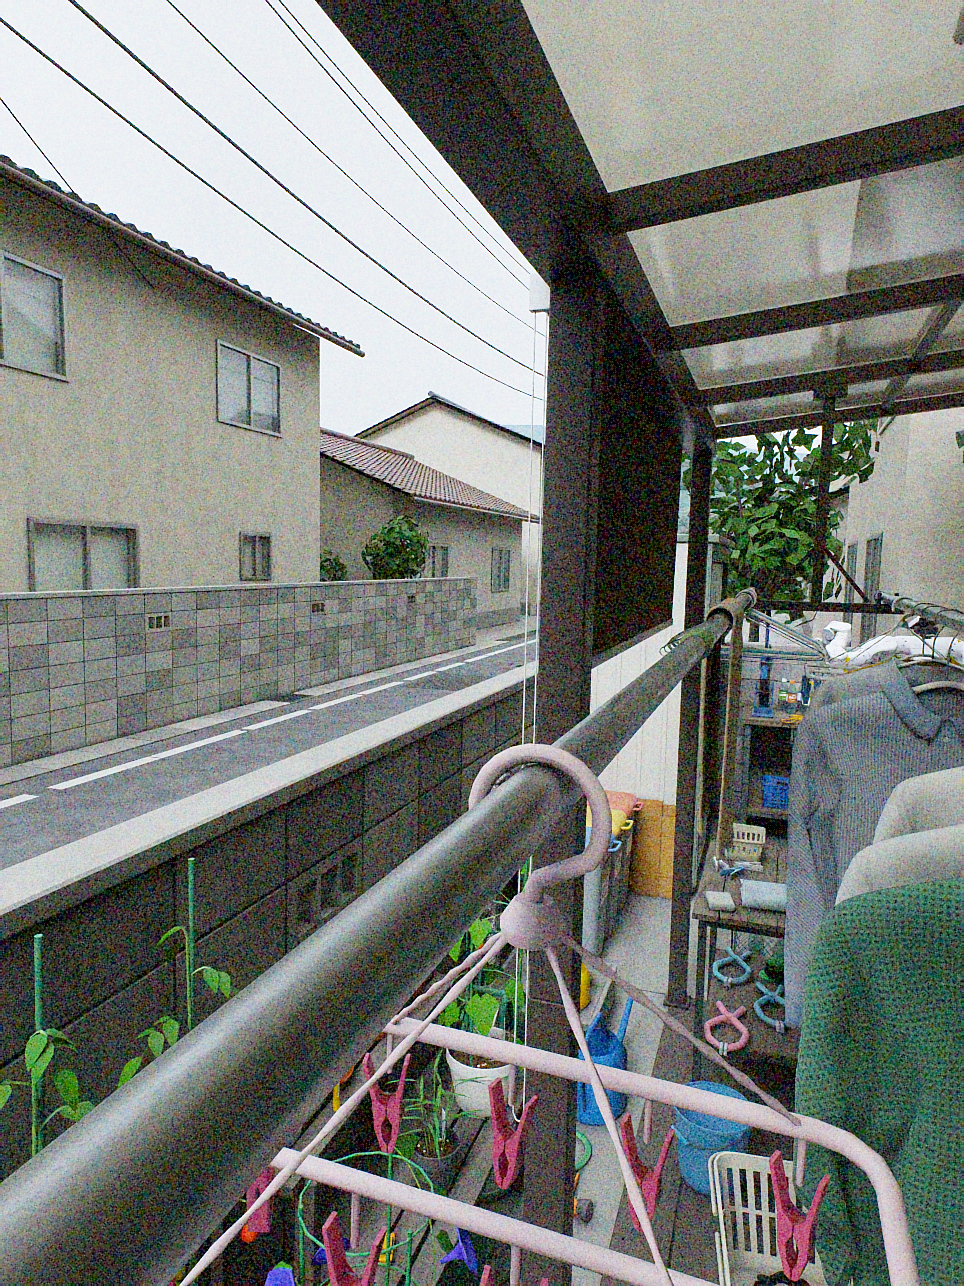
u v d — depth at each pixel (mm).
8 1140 1341
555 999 1338
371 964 178
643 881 4603
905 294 1744
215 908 1801
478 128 823
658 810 4567
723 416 3075
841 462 7238
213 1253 300
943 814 930
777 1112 438
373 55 711
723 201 1176
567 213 1018
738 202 1184
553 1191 1368
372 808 2486
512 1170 485
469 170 911
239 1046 143
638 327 1510
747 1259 2199
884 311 1767
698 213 1208
